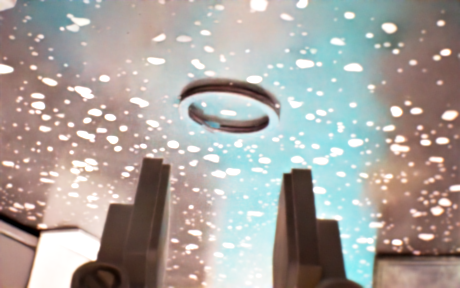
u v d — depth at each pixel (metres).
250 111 0.257
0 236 0.401
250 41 0.219
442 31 0.199
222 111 0.260
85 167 0.327
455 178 0.277
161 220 0.183
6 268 0.401
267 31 0.213
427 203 0.302
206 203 0.342
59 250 0.429
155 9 0.212
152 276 0.175
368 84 0.229
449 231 0.326
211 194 0.331
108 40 0.231
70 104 0.275
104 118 0.281
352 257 0.378
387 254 0.365
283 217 0.192
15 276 0.405
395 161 0.273
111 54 0.238
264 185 0.312
